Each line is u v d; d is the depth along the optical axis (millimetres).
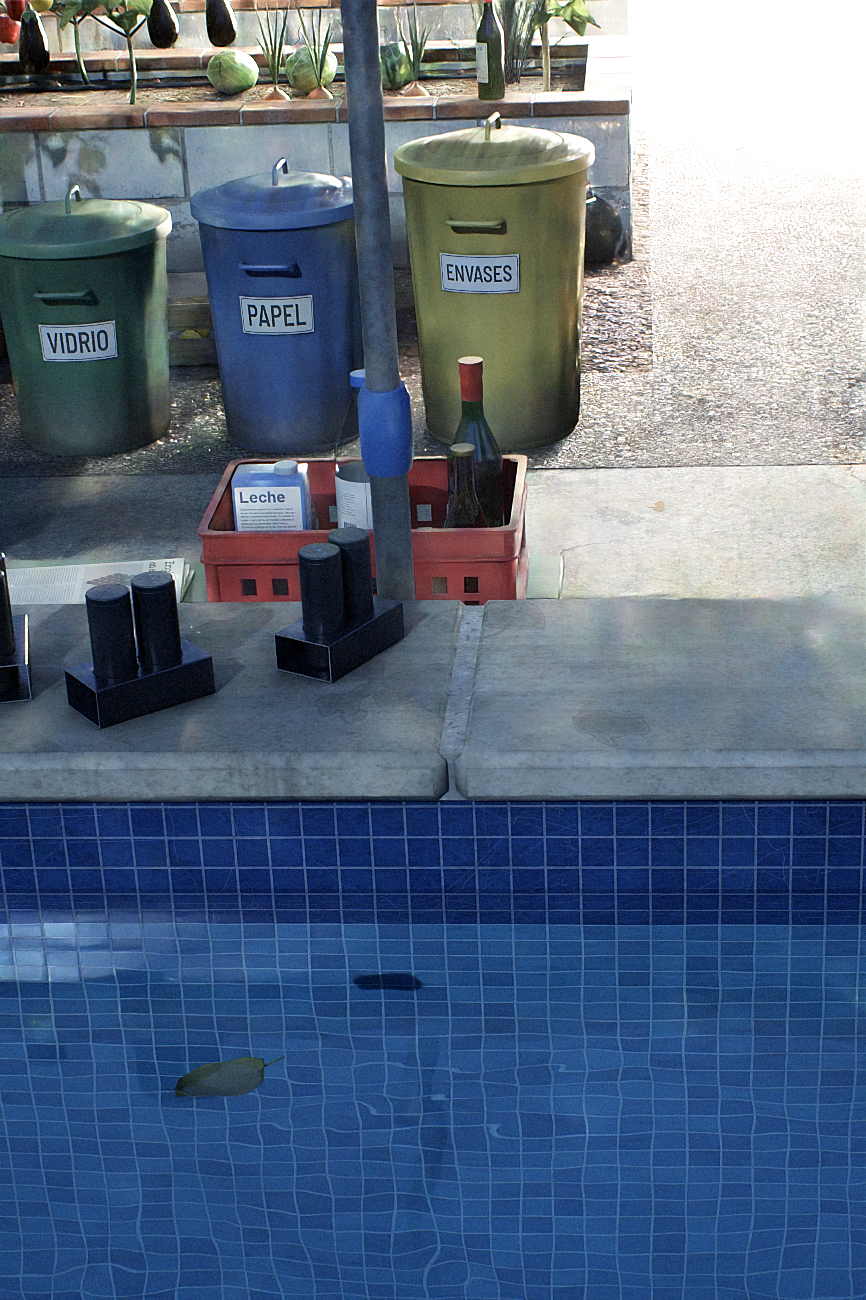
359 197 1744
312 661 1764
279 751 1643
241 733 1673
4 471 4962
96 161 6320
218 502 2986
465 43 7043
